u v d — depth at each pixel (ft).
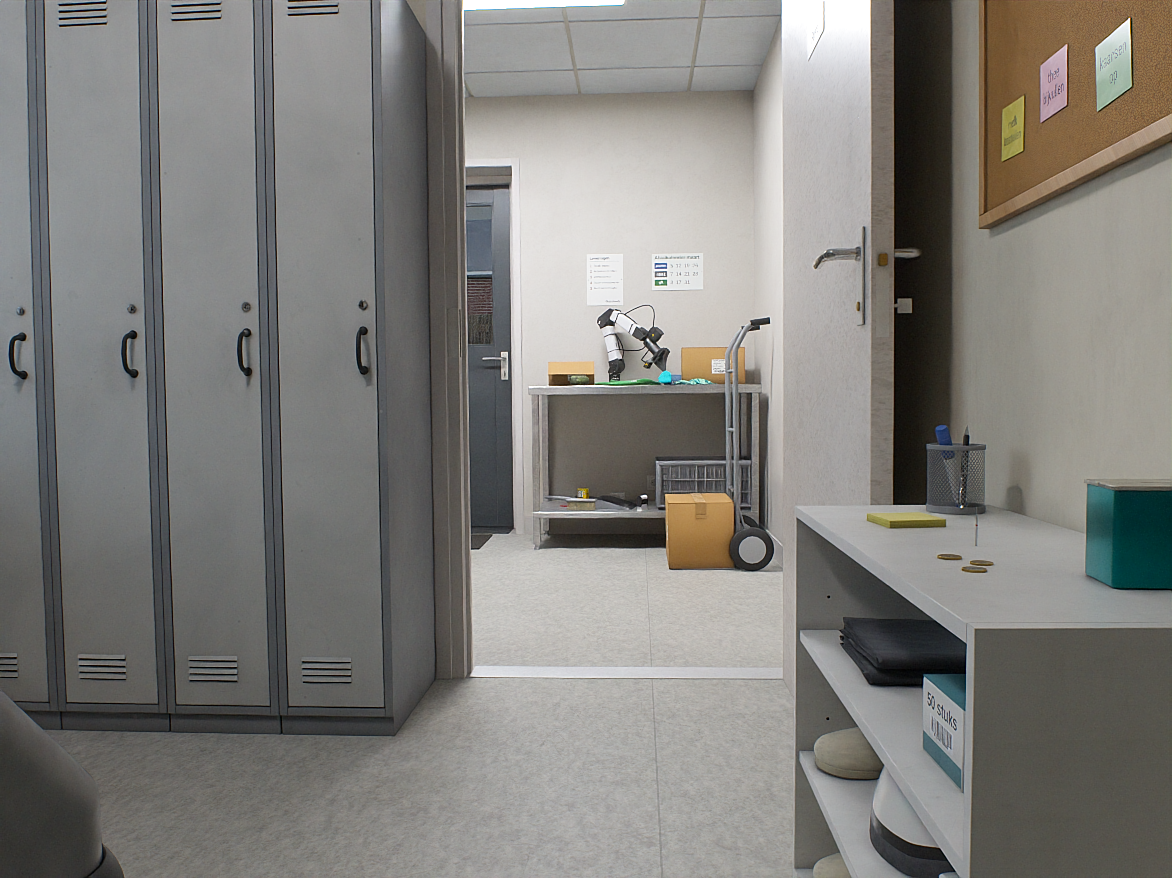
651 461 17.388
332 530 6.900
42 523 7.020
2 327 6.964
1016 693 2.146
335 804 5.800
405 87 7.425
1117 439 3.417
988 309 4.683
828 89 6.096
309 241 6.806
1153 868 2.148
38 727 0.976
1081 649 2.133
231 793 5.965
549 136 17.200
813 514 4.274
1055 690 2.141
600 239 17.241
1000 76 4.377
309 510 6.903
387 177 6.879
